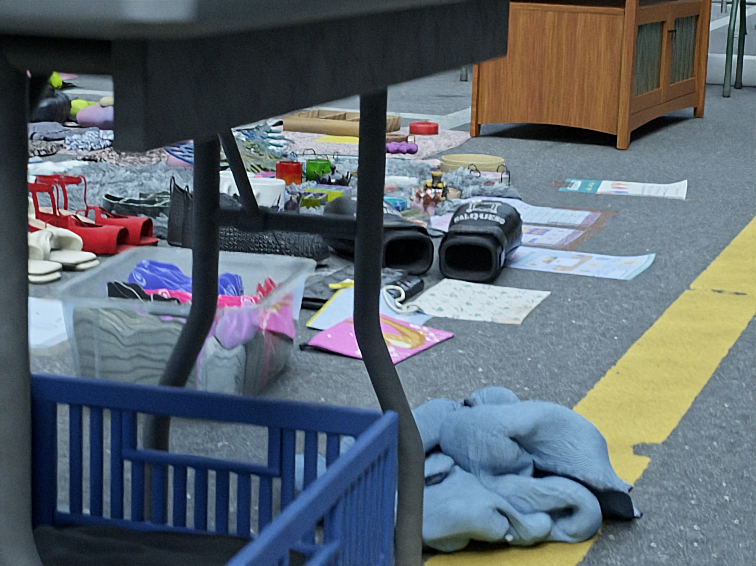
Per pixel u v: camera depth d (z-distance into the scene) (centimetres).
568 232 367.8
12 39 88.3
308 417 146.6
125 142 85.1
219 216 160.8
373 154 155.1
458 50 138.2
